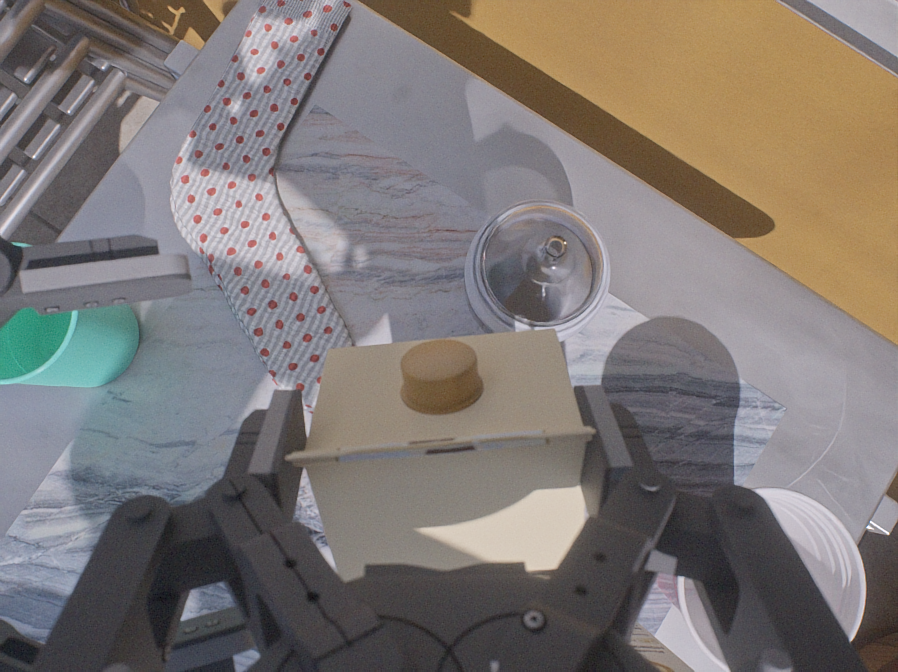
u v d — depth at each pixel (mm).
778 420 484
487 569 139
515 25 646
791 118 541
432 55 510
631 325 488
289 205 491
